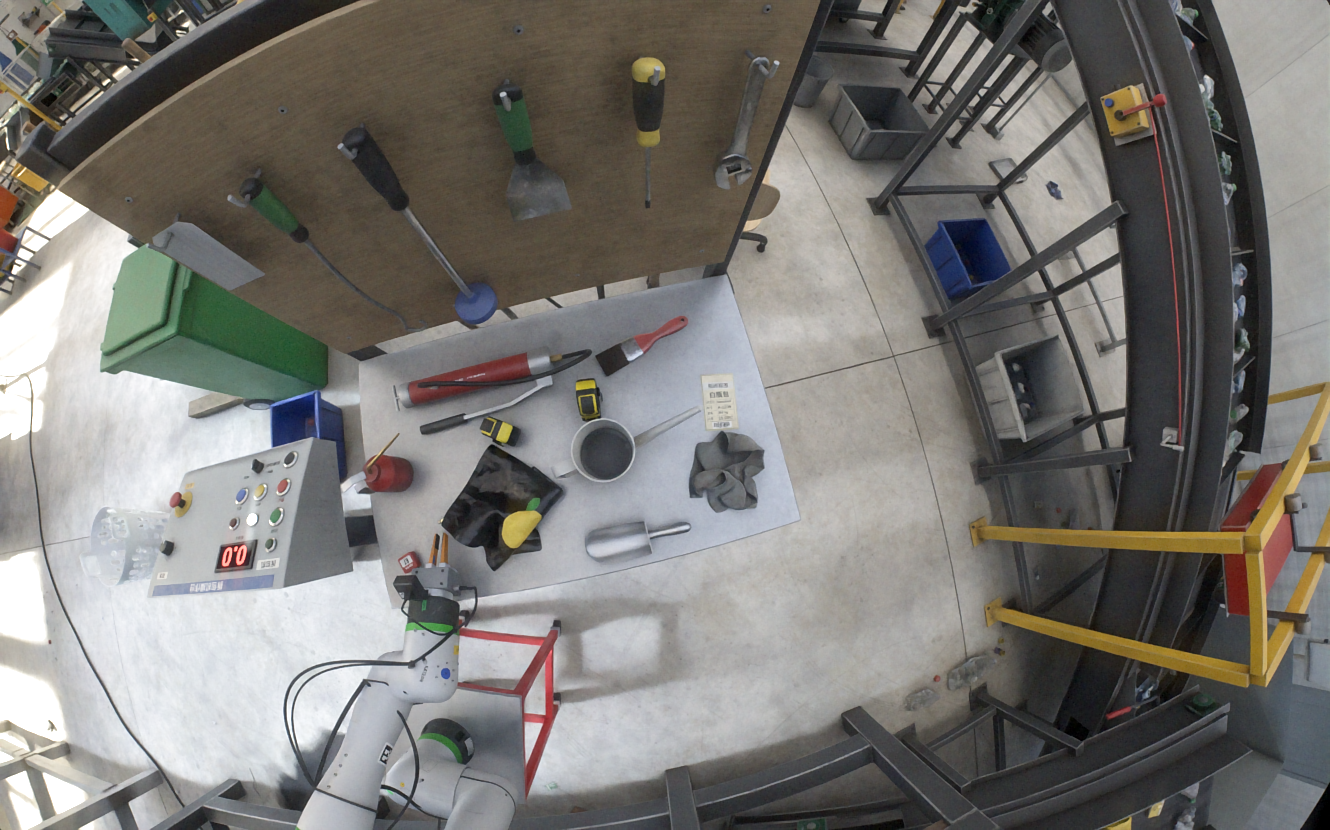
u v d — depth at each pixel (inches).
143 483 59.87
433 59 11.50
